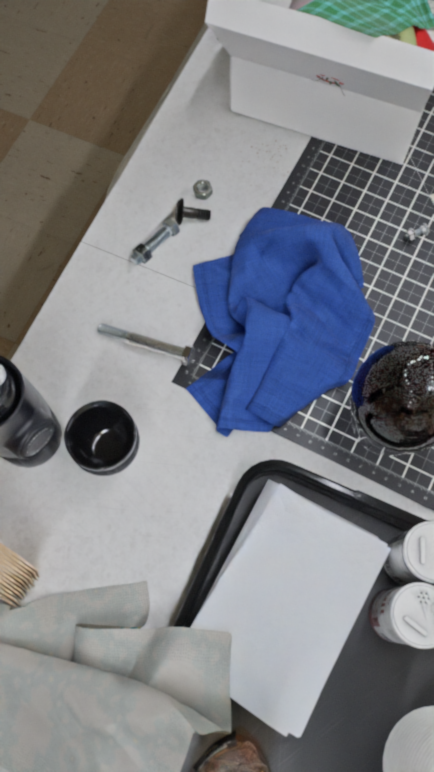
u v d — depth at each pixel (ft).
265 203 2.289
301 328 2.021
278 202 2.279
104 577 1.890
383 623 1.665
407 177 2.308
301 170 2.320
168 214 2.277
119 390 2.072
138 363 2.101
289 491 1.800
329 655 1.667
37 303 5.481
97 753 1.632
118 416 1.984
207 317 2.105
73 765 1.660
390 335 2.115
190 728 1.527
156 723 1.567
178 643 1.678
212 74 2.472
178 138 2.379
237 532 1.909
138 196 2.302
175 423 2.036
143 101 6.143
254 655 1.668
